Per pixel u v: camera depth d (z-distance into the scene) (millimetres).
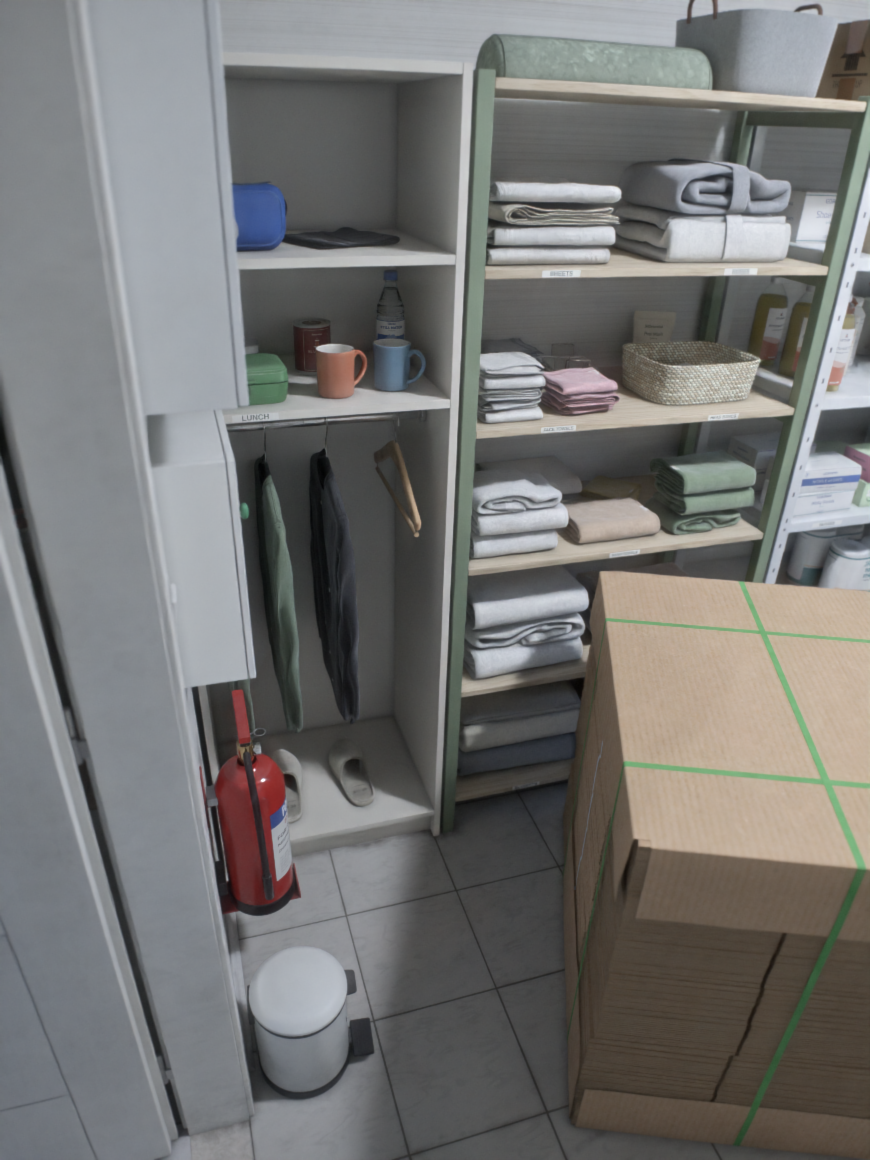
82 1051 1335
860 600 1886
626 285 2189
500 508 1908
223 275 1047
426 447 1899
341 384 1653
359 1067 1738
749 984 1351
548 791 2491
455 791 2261
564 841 2298
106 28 883
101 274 815
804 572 2548
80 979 1250
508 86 1428
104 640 1015
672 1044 1459
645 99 1616
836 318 1866
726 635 1740
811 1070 1452
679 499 2087
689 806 1296
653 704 1526
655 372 1926
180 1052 1461
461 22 1767
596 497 2288
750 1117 1544
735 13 1565
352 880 2179
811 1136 1560
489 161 1478
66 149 754
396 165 1843
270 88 1695
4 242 776
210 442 1275
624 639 1717
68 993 1258
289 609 1754
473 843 2303
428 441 1877
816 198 1971
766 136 2095
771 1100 1516
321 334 1790
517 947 2010
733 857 1210
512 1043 1793
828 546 2498
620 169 2030
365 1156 1581
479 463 2258
